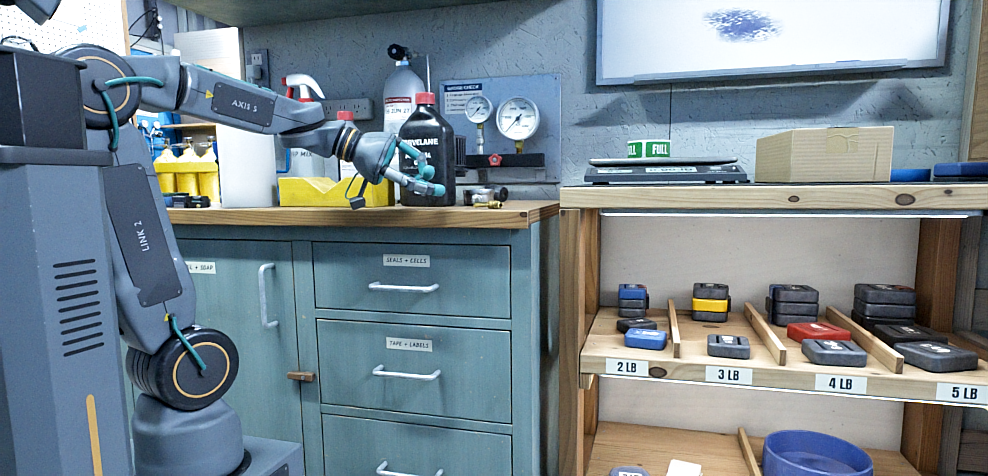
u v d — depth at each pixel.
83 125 0.574
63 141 0.546
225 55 5.347
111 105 0.677
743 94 1.274
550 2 1.363
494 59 1.418
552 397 1.220
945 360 0.898
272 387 1.158
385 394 1.087
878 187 0.862
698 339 1.106
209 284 1.167
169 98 0.752
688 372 0.976
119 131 0.704
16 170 0.499
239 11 1.450
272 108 0.877
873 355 0.986
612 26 1.320
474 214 0.960
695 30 1.272
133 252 0.725
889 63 1.125
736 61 1.258
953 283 1.132
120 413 0.597
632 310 1.275
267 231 1.111
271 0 1.366
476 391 1.034
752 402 1.347
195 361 0.775
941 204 0.843
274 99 0.877
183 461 0.771
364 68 1.517
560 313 1.024
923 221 1.194
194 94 0.775
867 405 1.280
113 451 0.590
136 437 0.774
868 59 1.189
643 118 1.339
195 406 0.783
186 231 1.165
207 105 0.799
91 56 0.664
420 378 1.015
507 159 1.347
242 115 0.841
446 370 1.045
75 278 0.547
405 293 1.047
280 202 1.171
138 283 0.729
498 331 1.007
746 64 1.253
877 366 0.937
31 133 0.519
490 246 0.990
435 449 1.073
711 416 1.378
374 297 1.066
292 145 0.928
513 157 1.342
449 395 1.050
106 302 0.578
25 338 0.515
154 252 0.745
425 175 0.967
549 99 1.388
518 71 1.405
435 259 1.022
